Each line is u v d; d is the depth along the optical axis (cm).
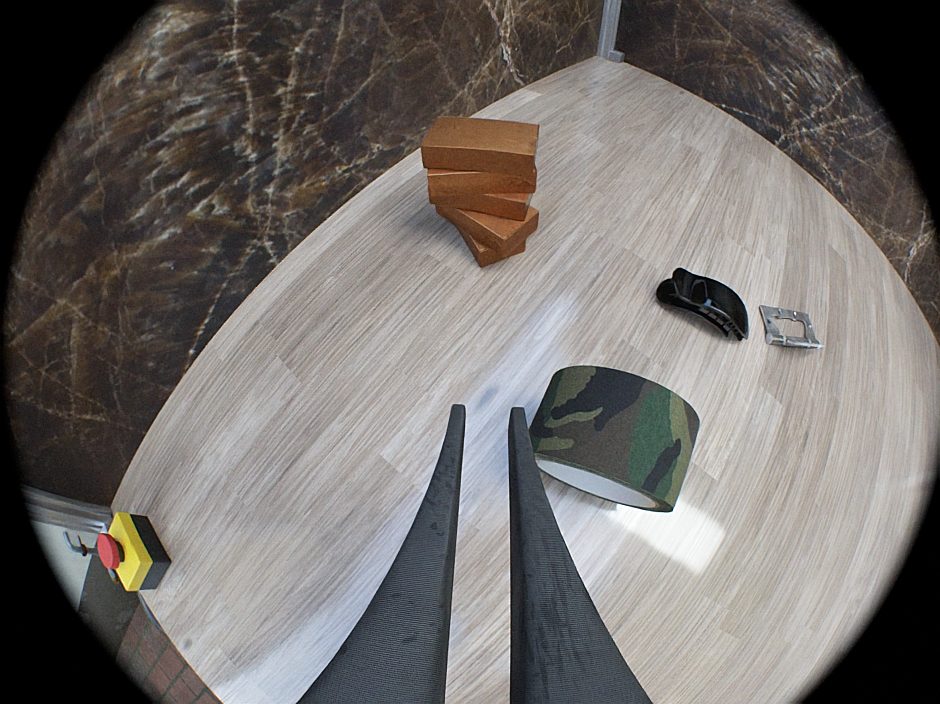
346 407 30.3
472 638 22.4
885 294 33.2
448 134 25.7
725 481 26.0
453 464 7.8
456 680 20.6
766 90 39.0
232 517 26.2
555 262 35.2
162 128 15.5
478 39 35.4
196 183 22.0
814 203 41.0
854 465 23.9
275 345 32.9
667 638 20.7
